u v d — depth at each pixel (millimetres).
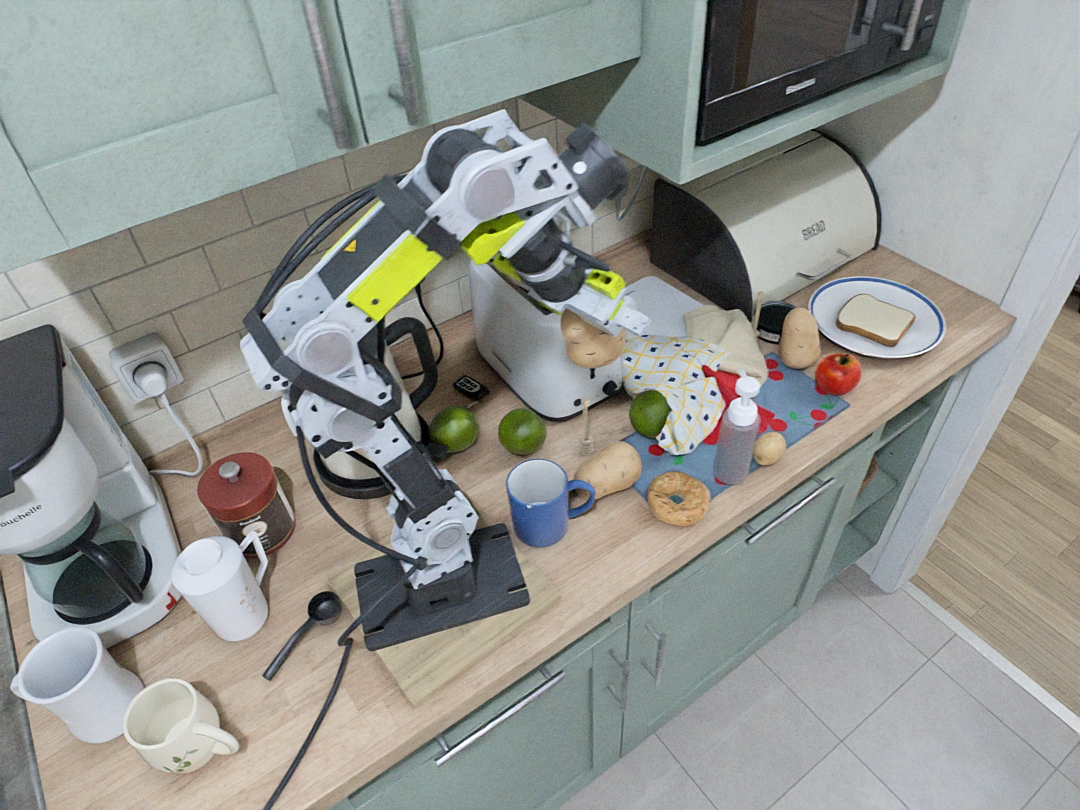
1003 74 1143
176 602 955
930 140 1293
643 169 1328
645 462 1099
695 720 1715
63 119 558
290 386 663
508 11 725
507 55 743
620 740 1457
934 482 1618
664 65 821
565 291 732
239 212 1001
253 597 895
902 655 1797
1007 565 1957
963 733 1655
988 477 2171
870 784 1591
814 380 1204
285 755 820
